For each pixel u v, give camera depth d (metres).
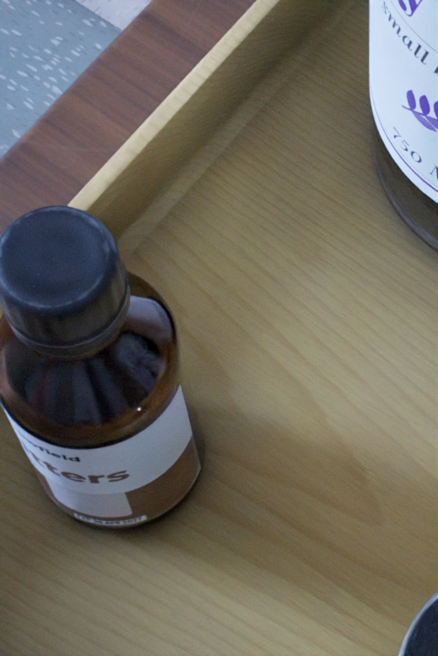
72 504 0.375
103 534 0.393
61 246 0.309
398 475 0.400
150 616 0.385
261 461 0.401
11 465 0.400
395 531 0.394
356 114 0.443
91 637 0.382
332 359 0.413
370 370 0.412
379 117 0.399
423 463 0.402
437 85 0.355
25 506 0.395
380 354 0.414
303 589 0.388
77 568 0.389
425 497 0.398
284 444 0.403
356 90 0.447
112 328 0.319
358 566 0.390
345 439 0.404
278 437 0.404
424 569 0.390
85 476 0.355
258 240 0.427
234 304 0.419
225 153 0.438
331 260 0.425
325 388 0.410
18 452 0.401
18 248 0.309
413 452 0.403
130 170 0.411
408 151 0.390
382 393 0.409
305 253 0.425
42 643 0.381
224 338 0.415
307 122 0.442
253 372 0.411
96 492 0.363
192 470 0.383
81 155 0.446
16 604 0.385
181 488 0.383
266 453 0.402
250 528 0.394
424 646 0.303
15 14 1.545
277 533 0.394
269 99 0.445
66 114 0.451
